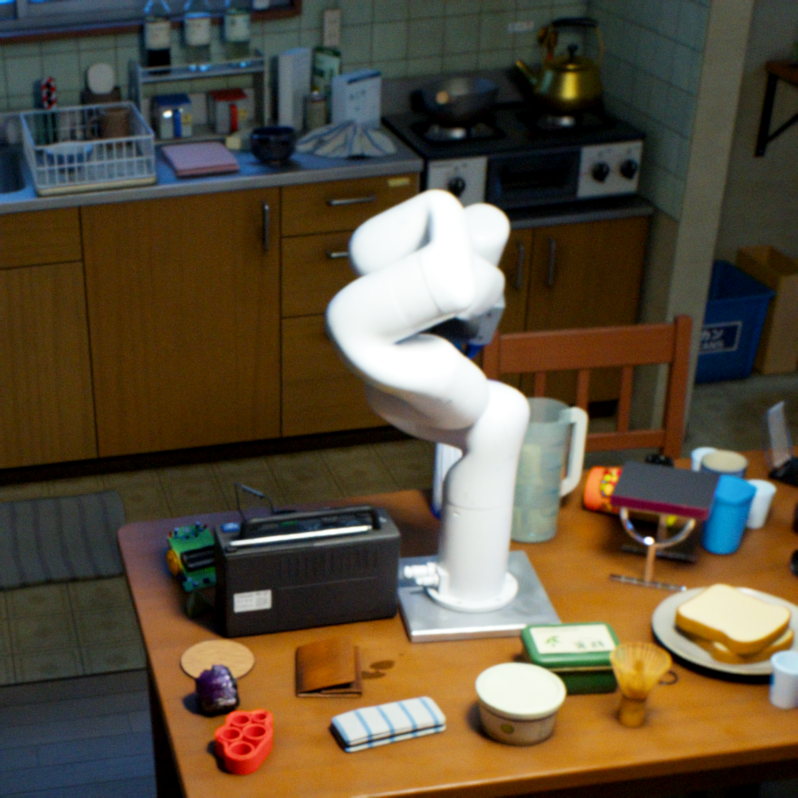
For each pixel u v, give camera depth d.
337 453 4.111
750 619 1.947
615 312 3.947
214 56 4.003
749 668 1.908
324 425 4.020
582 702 1.897
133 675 3.256
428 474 3.969
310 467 4.049
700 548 2.200
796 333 4.298
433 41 4.052
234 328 3.841
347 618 2.078
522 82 4.127
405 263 1.700
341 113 3.834
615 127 3.788
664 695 1.898
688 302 3.806
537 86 3.820
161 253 3.712
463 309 1.699
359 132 3.750
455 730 1.865
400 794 1.772
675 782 1.881
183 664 2.022
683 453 3.974
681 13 3.548
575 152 3.732
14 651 3.369
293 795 1.778
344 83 3.787
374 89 3.843
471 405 1.842
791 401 4.200
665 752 1.801
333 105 3.847
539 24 4.062
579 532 2.263
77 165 3.578
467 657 2.000
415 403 1.801
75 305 3.757
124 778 2.952
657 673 1.940
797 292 4.231
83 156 3.618
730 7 3.425
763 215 4.440
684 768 1.803
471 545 2.021
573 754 1.809
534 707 1.800
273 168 3.677
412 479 3.951
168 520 2.382
